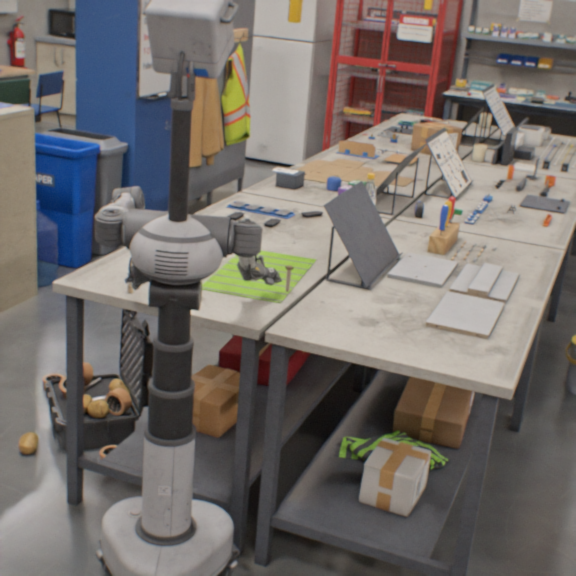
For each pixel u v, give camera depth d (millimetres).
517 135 6002
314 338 2724
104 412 3597
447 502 3137
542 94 8225
